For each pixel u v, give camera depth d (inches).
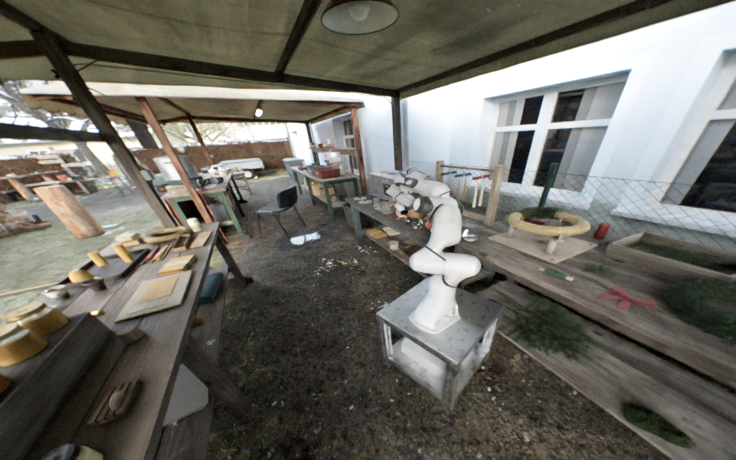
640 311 26.98
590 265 36.18
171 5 36.30
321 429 41.04
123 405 20.79
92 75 59.71
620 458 34.93
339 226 136.44
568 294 30.94
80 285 41.77
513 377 47.31
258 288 82.82
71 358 24.28
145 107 86.50
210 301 61.18
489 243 45.55
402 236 101.34
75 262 114.05
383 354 48.92
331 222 144.04
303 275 88.90
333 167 141.99
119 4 36.57
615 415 34.73
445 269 33.94
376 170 133.52
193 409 35.97
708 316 23.32
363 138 134.00
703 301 24.67
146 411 20.86
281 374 51.34
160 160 102.26
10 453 17.53
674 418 33.91
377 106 110.25
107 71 60.41
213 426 42.63
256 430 41.57
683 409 34.72
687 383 38.04
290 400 46.03
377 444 38.51
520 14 37.30
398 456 36.89
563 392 44.04
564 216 42.67
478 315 39.89
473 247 44.45
